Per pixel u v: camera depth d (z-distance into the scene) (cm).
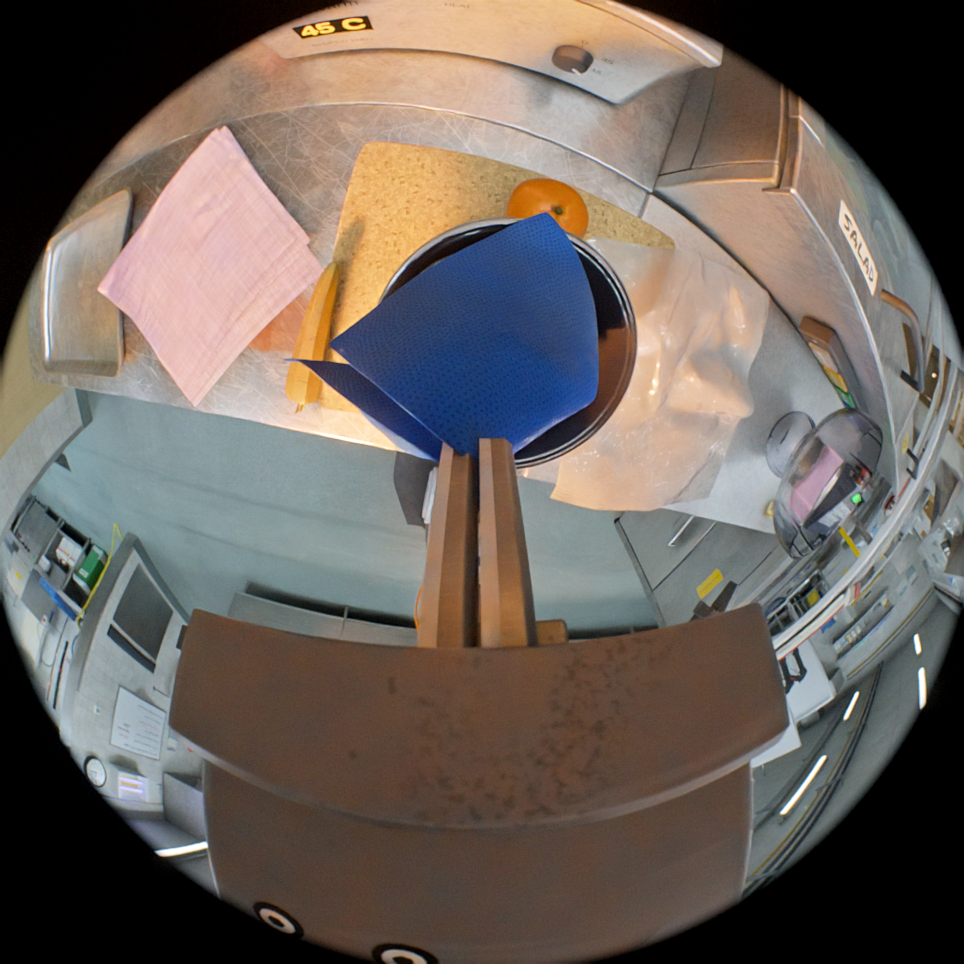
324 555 168.1
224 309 19.4
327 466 131.6
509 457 8.3
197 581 185.6
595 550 183.4
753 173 7.0
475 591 5.4
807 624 64.4
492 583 5.3
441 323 11.2
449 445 8.4
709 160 9.9
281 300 20.5
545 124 13.4
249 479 131.3
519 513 6.8
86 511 128.6
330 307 20.2
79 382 16.8
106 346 16.4
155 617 165.5
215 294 18.3
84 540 151.9
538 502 154.5
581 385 13.1
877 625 180.1
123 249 9.9
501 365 10.5
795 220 7.2
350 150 13.7
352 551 167.0
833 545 69.7
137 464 114.5
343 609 206.4
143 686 119.8
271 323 21.7
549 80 10.0
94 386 18.5
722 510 42.1
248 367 23.7
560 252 13.6
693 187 12.7
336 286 19.5
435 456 10.7
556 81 10.1
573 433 22.8
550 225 12.9
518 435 10.9
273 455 125.0
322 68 6.4
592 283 16.9
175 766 111.6
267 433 118.0
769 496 41.9
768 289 21.1
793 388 28.7
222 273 17.3
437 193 17.1
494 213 18.4
